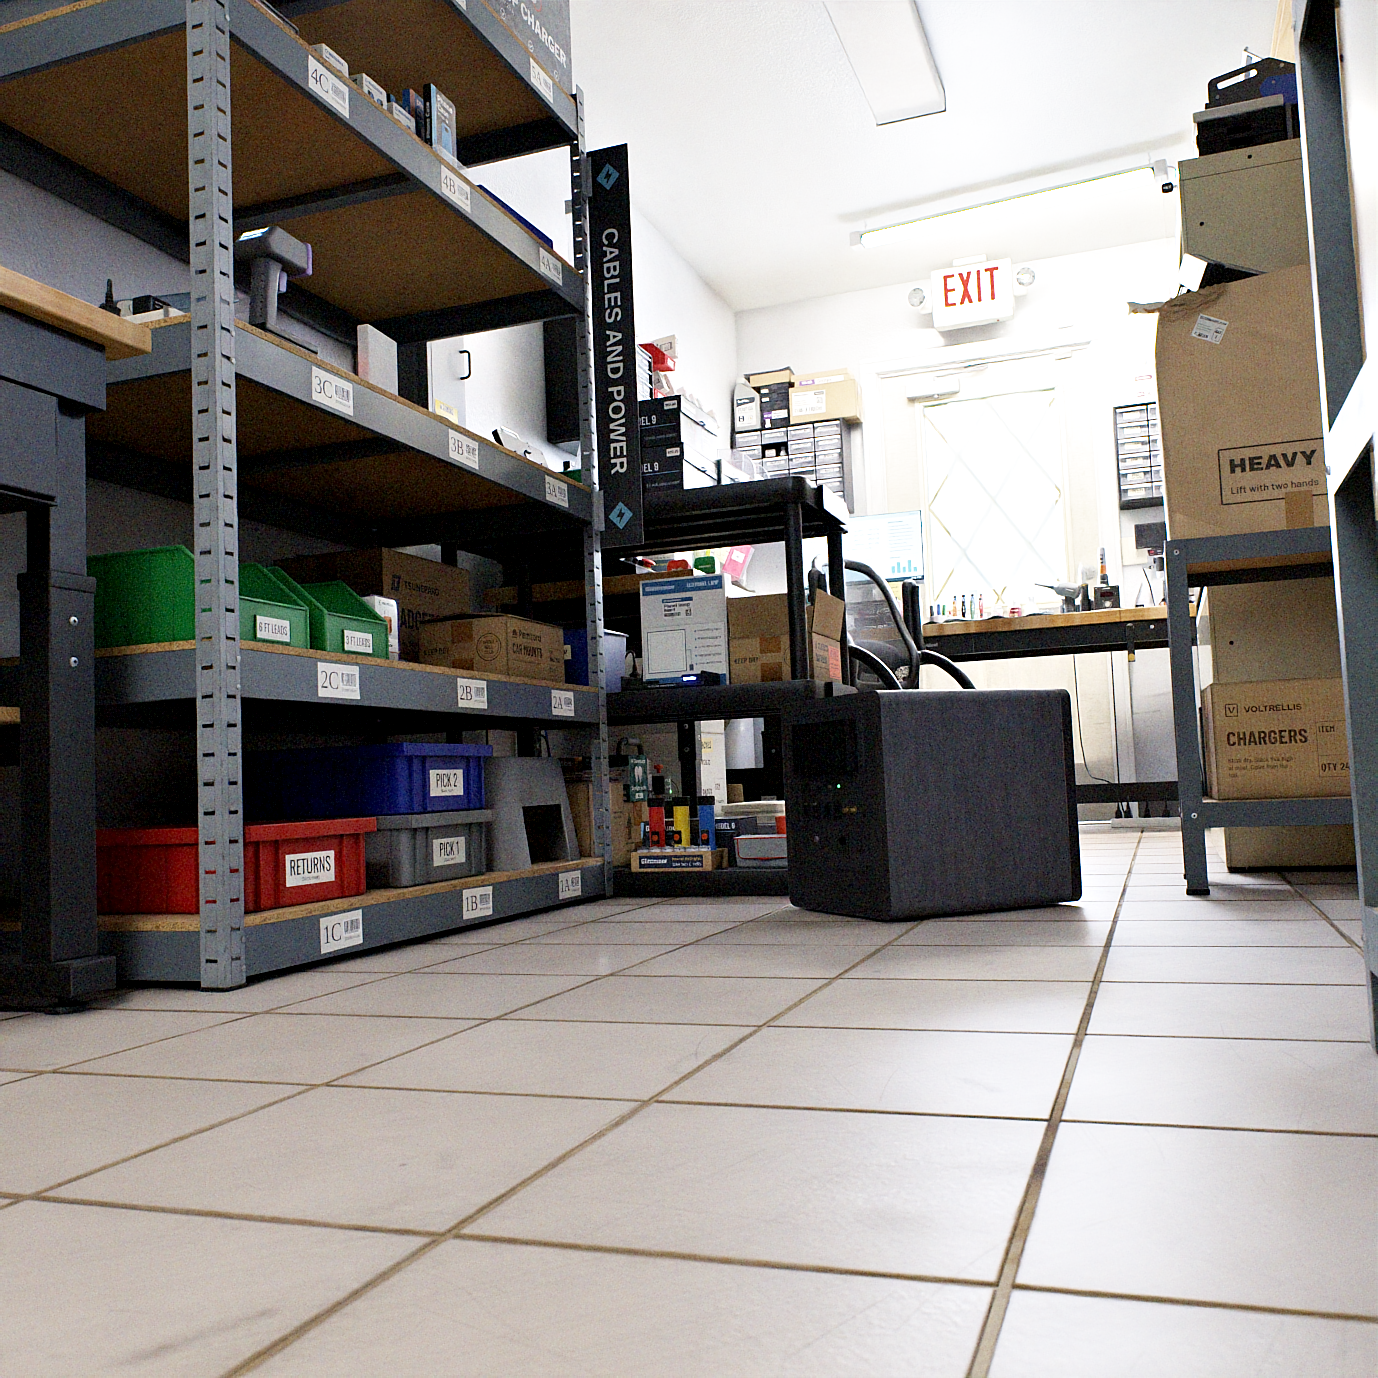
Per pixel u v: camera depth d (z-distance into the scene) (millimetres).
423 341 3054
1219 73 4139
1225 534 2490
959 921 2119
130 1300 640
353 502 2848
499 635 2556
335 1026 1382
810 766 2311
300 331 2900
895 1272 634
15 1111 1051
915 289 5579
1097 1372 521
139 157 2260
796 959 1744
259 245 1893
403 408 2150
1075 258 5545
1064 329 5528
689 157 4550
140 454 2380
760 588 5955
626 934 2121
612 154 2913
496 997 1530
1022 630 4801
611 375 2886
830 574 3117
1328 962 1533
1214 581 2728
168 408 2116
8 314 1500
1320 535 2329
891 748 2138
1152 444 5392
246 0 1828
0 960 1581
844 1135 881
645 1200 760
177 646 1717
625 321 2881
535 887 2489
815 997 1437
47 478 1534
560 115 2829
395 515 2998
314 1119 985
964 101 4247
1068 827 2277
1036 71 4082
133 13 1799
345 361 3058
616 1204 755
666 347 4671
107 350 1657
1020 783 2241
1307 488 2444
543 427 4049
